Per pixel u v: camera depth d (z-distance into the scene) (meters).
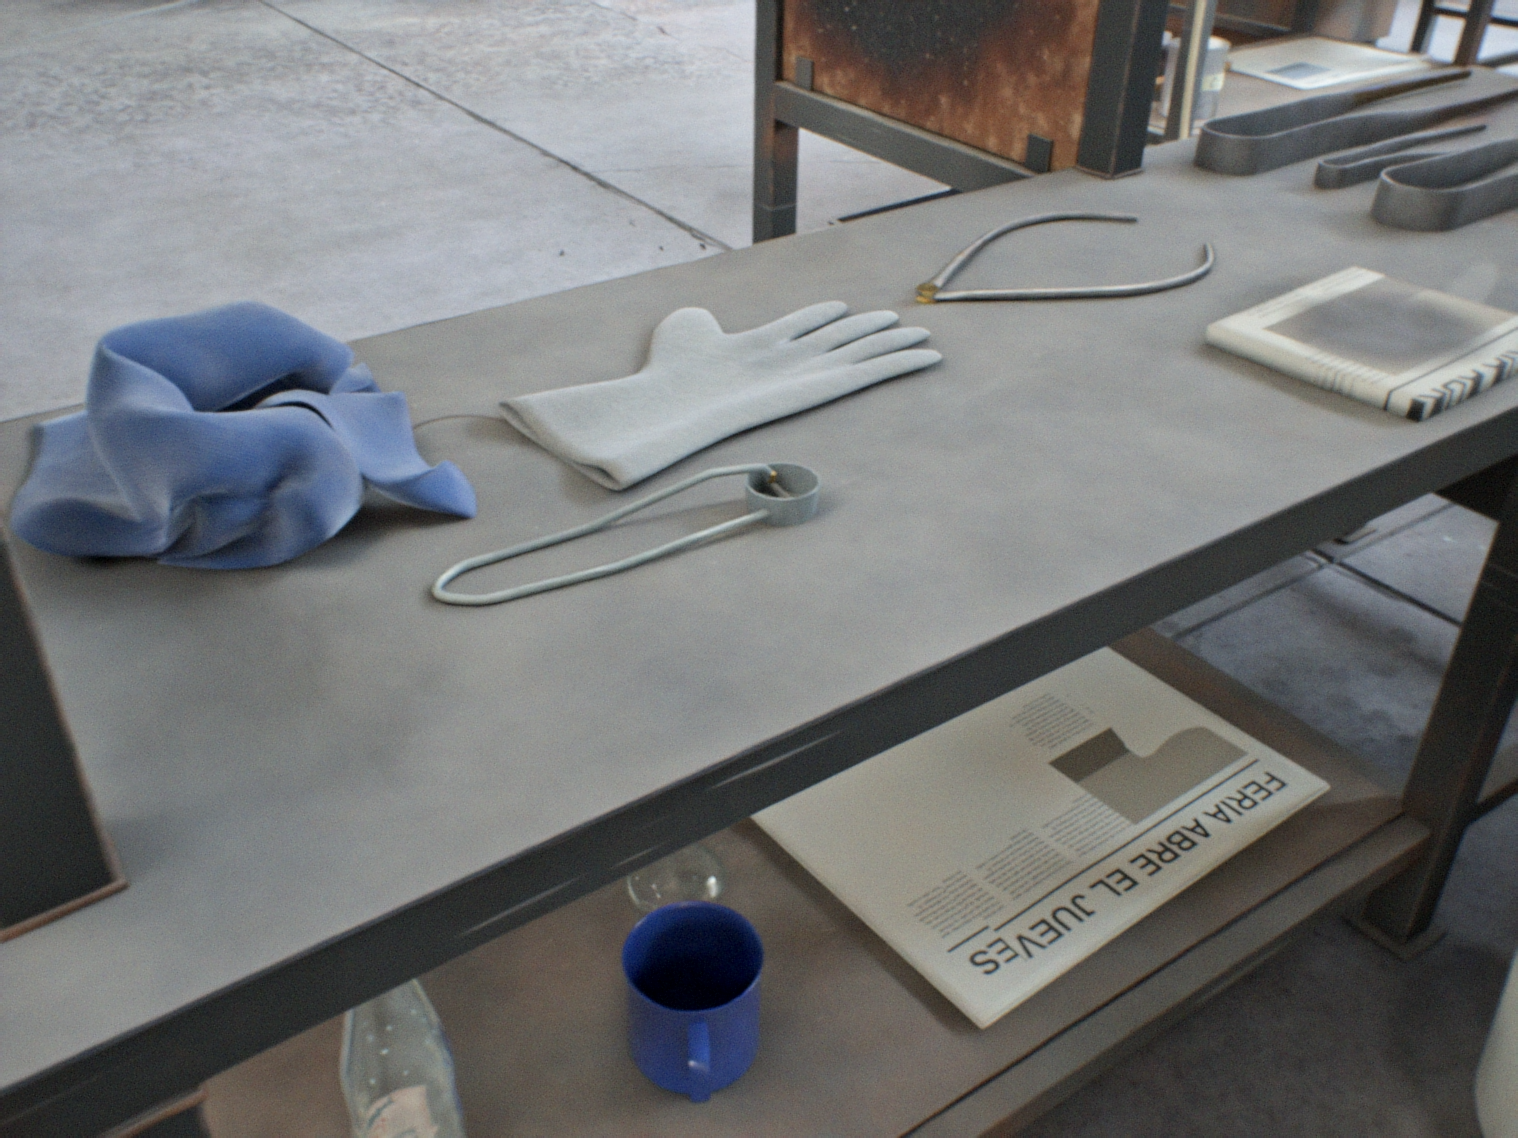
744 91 3.375
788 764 0.565
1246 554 0.702
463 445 0.748
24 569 0.644
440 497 0.674
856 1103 0.861
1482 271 0.963
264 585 0.634
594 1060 0.886
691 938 0.906
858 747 0.587
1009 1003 0.913
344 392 0.732
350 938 0.470
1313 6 3.292
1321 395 0.803
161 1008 0.436
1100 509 0.694
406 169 2.846
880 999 0.927
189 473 0.613
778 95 1.465
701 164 2.888
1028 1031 0.907
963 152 1.263
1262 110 1.203
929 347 0.858
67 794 0.451
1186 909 0.996
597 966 0.949
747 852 1.040
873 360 0.816
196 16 4.000
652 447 0.723
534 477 0.719
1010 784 1.089
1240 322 0.860
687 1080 0.854
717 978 0.923
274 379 0.695
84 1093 0.435
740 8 4.167
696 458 0.737
